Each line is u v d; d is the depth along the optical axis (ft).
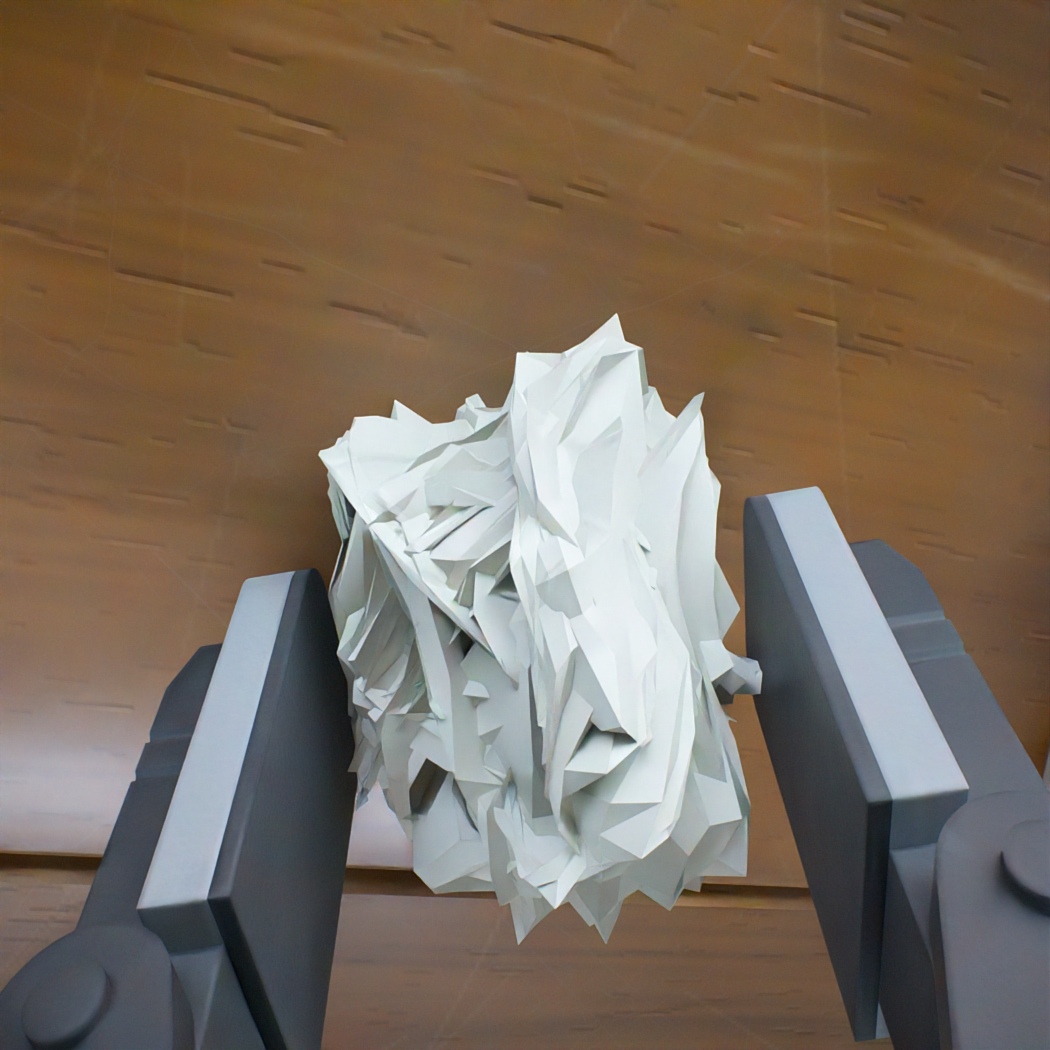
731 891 0.472
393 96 0.315
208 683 0.296
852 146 0.357
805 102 0.347
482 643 0.267
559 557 0.259
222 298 0.323
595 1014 0.472
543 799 0.273
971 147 0.368
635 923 0.459
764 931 0.480
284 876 0.253
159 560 0.348
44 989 0.193
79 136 0.298
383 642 0.291
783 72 0.342
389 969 0.434
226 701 0.266
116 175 0.304
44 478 0.329
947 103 0.360
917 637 0.264
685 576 0.299
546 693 0.255
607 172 0.339
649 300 0.358
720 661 0.291
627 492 0.289
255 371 0.334
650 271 0.355
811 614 0.257
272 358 0.334
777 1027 0.506
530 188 0.335
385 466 0.301
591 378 0.295
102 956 0.204
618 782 0.245
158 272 0.316
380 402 0.348
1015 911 0.180
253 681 0.271
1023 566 0.442
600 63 0.327
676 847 0.265
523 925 0.298
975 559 0.434
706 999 0.487
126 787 0.374
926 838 0.213
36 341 0.315
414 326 0.341
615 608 0.266
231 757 0.249
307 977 0.262
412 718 0.300
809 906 0.483
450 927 0.434
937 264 0.381
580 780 0.243
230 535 0.351
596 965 0.462
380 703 0.298
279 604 0.297
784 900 0.480
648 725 0.251
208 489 0.344
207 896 0.216
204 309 0.323
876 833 0.212
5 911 0.380
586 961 0.460
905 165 0.364
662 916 0.461
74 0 0.286
